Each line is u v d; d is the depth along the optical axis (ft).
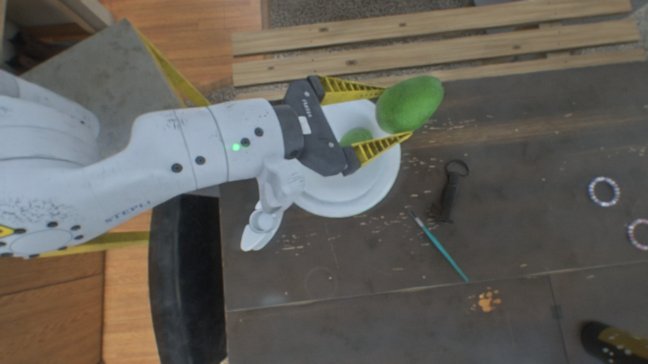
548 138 1.899
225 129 0.687
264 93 2.964
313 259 1.777
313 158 0.870
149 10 5.389
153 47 2.148
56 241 0.532
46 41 5.288
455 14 3.107
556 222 1.813
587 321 1.720
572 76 1.969
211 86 5.132
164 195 0.665
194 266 1.787
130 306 4.559
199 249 1.861
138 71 1.847
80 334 4.092
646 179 1.856
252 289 1.749
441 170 1.865
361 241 1.794
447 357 1.689
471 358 1.688
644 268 1.768
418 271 1.766
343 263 1.773
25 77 1.840
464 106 1.935
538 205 1.830
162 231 1.659
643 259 1.777
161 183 0.627
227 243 1.792
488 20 3.096
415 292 1.747
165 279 1.608
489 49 3.042
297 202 1.626
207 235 1.964
